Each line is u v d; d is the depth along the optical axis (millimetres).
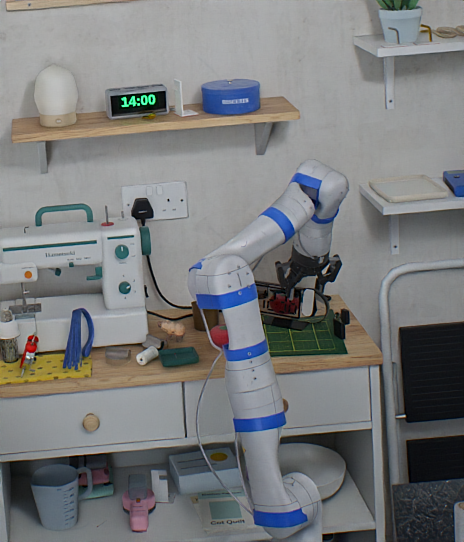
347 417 2481
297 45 2702
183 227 2768
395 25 2554
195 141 2733
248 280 2191
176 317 2725
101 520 2617
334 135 2743
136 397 2455
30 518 2647
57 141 2720
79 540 2546
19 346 2572
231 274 2174
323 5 2688
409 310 2825
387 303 2790
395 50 2519
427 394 2809
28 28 2672
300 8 2688
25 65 2687
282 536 2164
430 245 2799
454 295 2823
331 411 2477
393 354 2843
